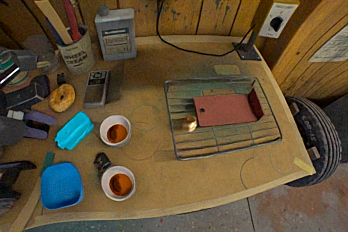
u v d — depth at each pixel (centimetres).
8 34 51.9
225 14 61.6
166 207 36.6
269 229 105.0
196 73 56.5
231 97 47.7
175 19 61.8
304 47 62.3
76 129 39.0
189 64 58.2
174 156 42.8
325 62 96.4
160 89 52.2
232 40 68.1
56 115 45.0
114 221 102.2
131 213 35.1
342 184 125.7
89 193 36.1
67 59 46.7
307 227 107.3
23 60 19.4
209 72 57.2
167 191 38.5
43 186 31.8
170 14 59.6
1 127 16.5
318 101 154.9
